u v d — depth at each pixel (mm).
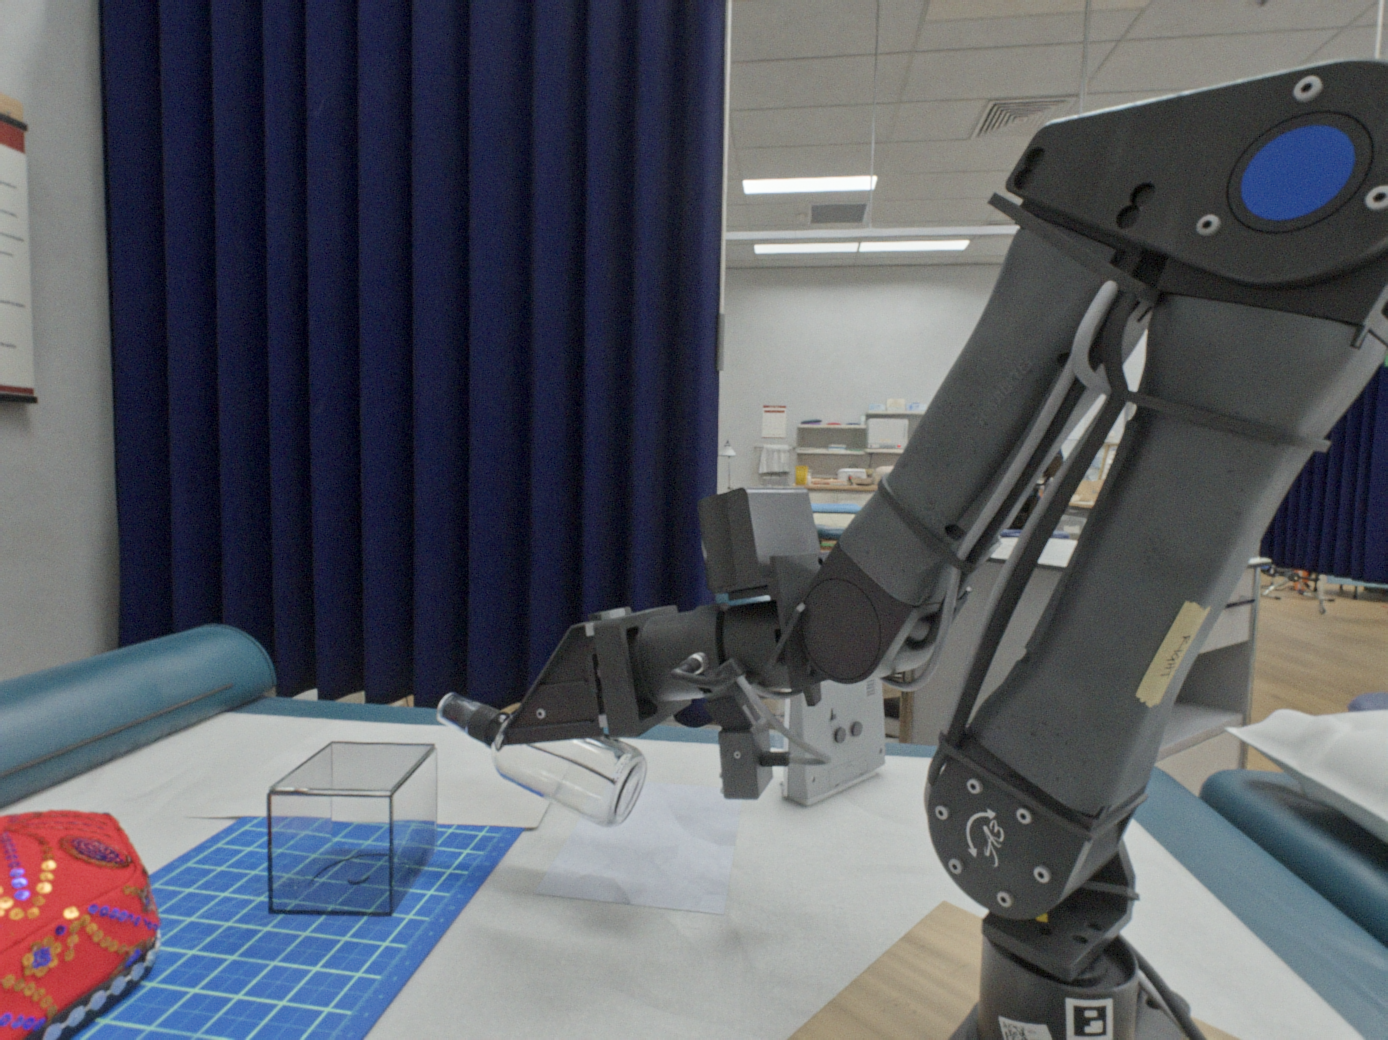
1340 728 606
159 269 1727
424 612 1603
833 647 379
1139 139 241
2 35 1516
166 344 1747
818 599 386
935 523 324
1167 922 454
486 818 556
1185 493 247
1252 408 231
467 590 1709
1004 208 277
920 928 421
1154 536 255
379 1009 359
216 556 1751
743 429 9138
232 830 530
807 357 8969
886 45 4296
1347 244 201
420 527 1586
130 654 732
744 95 4903
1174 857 538
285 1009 358
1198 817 603
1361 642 4579
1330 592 6721
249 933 415
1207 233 225
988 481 312
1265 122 215
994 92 4790
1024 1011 292
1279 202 212
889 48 4326
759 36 4238
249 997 365
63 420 1669
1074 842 278
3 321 1497
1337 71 202
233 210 1625
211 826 541
